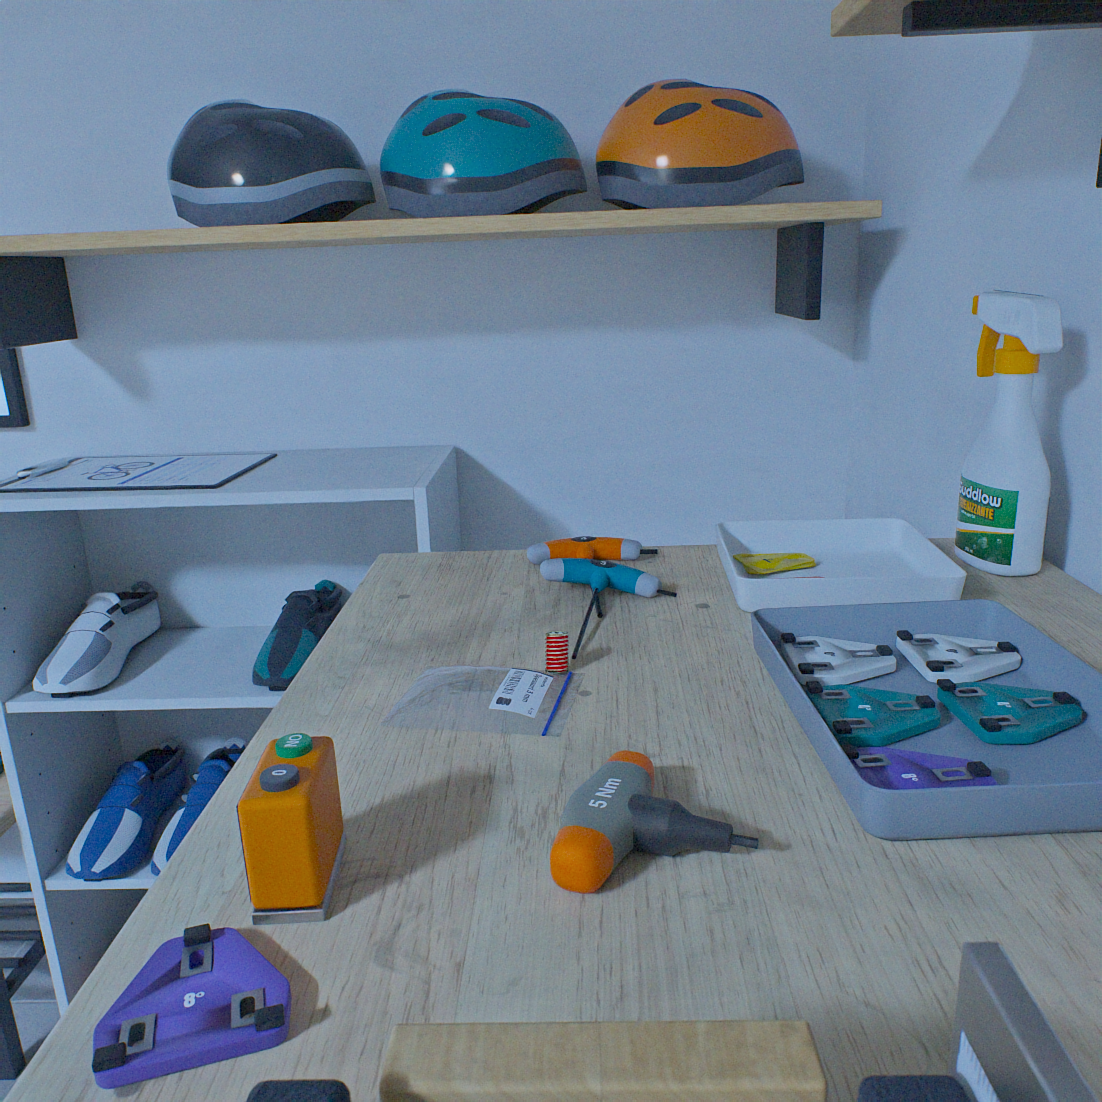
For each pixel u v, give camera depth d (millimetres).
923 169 1133
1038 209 854
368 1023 344
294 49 1344
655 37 1327
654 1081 211
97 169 1397
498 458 1505
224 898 417
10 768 1335
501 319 1444
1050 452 844
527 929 390
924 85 1122
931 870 417
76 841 1409
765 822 458
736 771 504
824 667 600
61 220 1419
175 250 1341
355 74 1351
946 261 1070
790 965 364
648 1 1315
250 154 1166
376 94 1358
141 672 1395
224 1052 329
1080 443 793
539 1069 215
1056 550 838
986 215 963
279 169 1169
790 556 841
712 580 808
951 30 688
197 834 466
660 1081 211
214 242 1164
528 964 370
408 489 1203
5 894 1768
